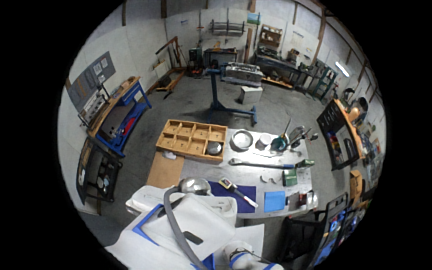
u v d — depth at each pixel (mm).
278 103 2350
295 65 2301
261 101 2330
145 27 1066
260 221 995
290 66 2059
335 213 302
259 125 1908
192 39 2312
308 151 1605
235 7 1264
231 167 599
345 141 1658
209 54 2705
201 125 717
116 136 1405
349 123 891
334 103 1362
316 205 340
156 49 2014
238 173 579
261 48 2120
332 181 1158
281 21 1272
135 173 1262
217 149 590
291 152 658
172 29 1879
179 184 237
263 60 2193
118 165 1171
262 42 2129
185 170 575
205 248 51
